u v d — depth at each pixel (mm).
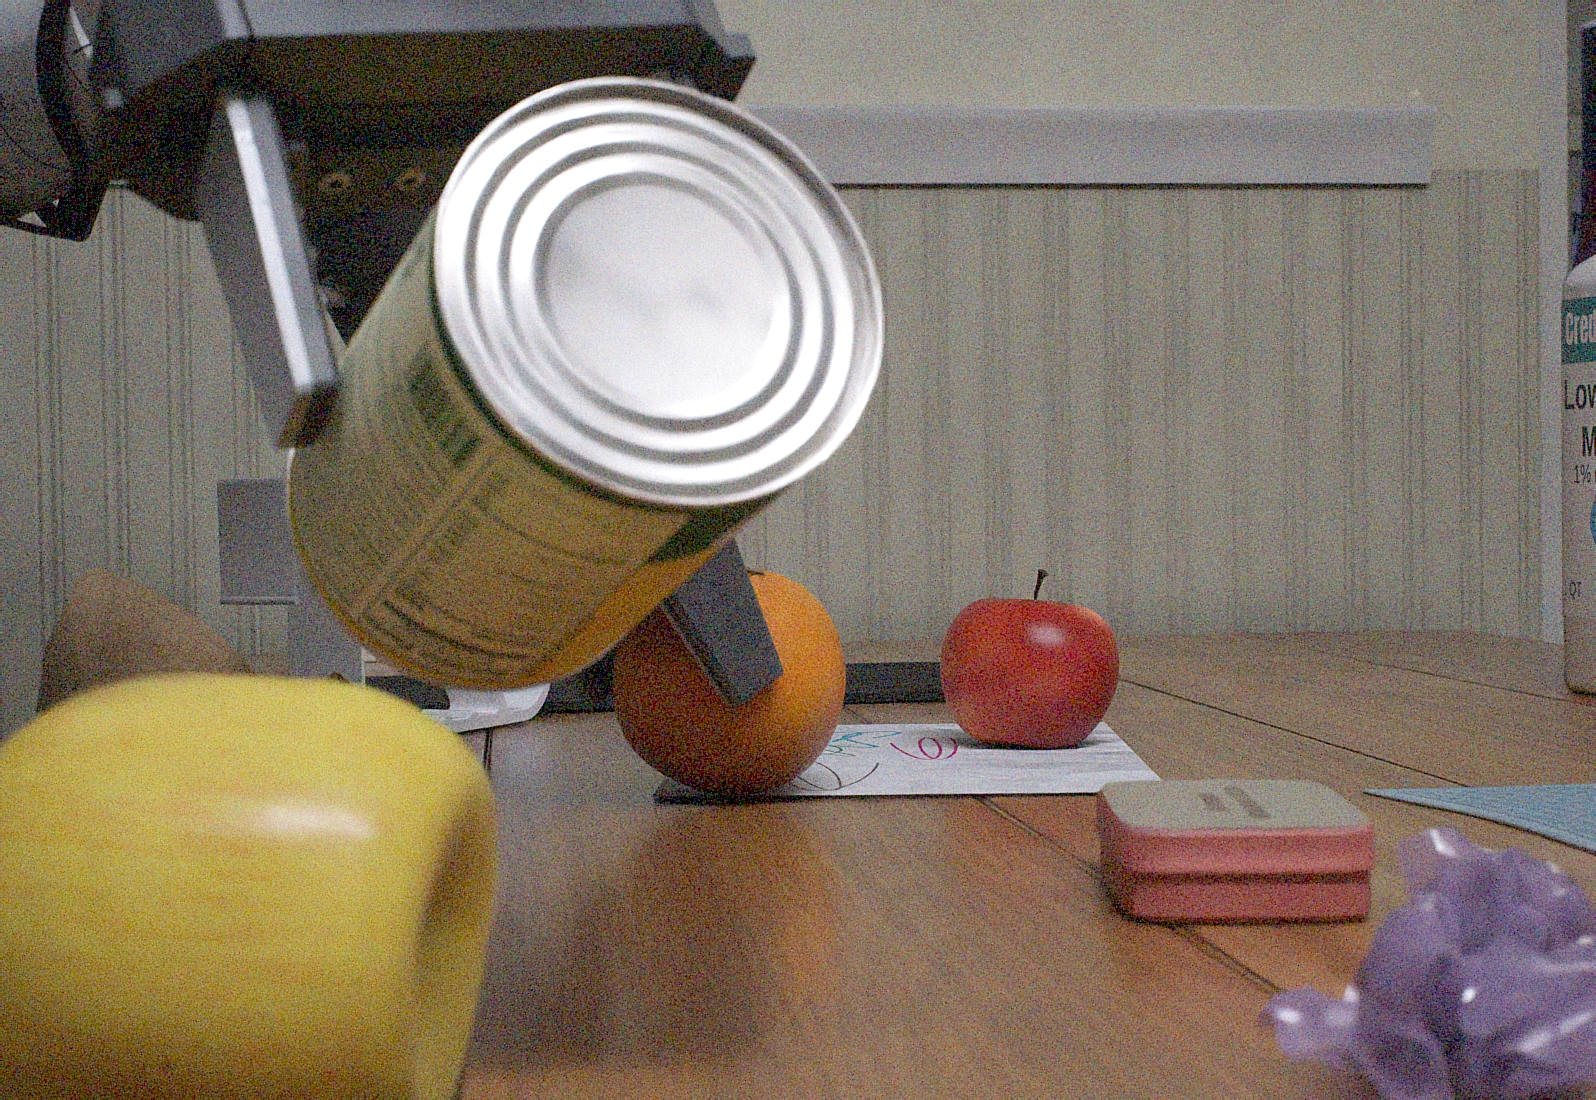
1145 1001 492
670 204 409
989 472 1679
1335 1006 432
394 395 408
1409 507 1713
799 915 596
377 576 444
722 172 415
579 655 467
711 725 784
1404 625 1715
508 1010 491
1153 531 1693
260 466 1625
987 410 1678
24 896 323
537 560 414
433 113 484
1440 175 1709
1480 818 747
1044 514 1684
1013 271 1677
